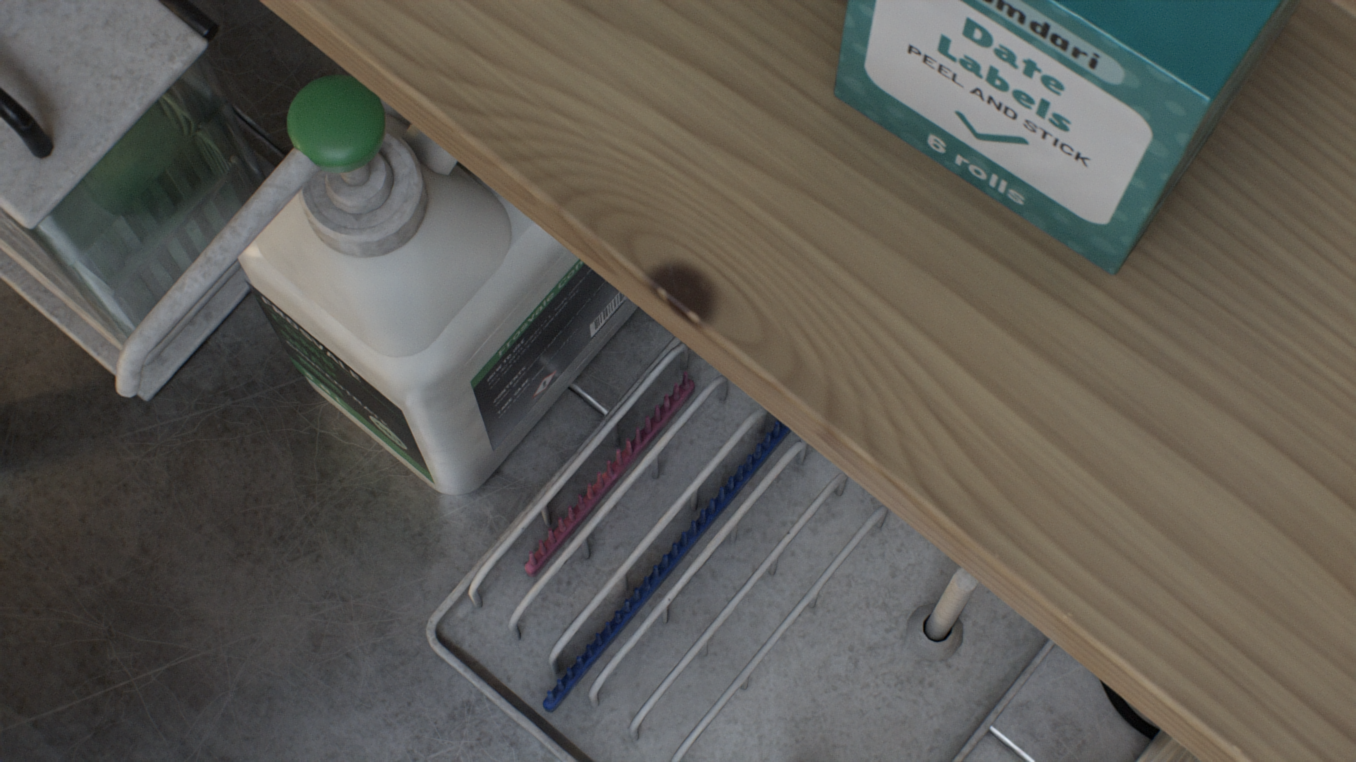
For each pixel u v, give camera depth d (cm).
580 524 110.7
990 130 49.0
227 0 118.7
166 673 109.7
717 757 108.1
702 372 112.9
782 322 51.4
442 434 100.4
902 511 51.9
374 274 89.8
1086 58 43.5
